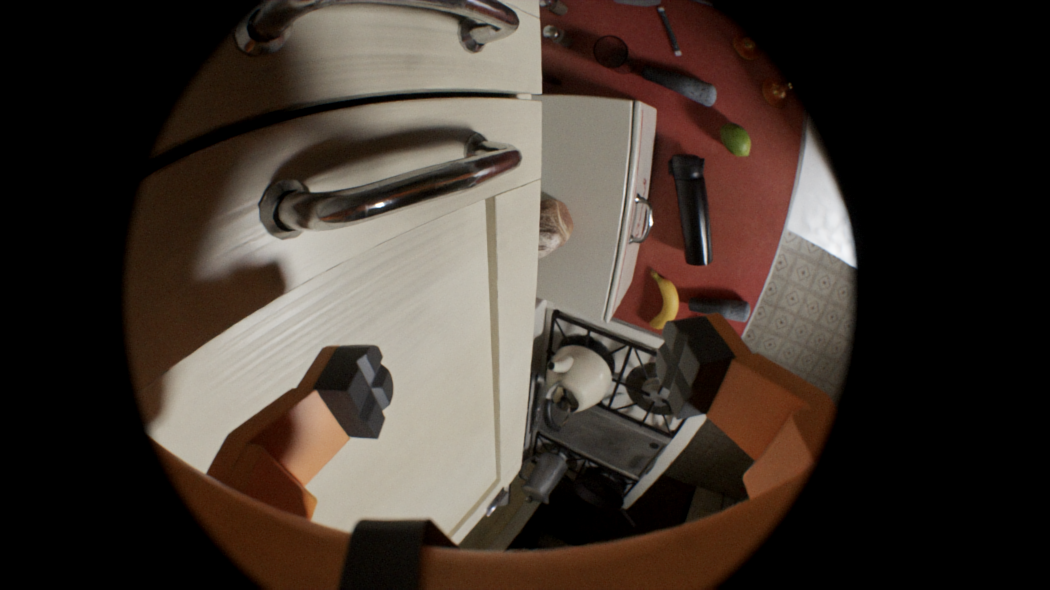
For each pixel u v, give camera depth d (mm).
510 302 225
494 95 183
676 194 539
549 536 2947
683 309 640
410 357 165
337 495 144
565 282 587
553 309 897
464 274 182
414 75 99
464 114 128
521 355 276
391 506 194
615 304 574
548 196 522
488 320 223
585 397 781
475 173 92
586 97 392
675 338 59
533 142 182
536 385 1086
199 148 205
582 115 412
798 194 431
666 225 585
